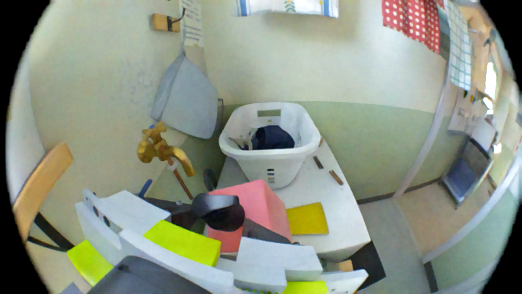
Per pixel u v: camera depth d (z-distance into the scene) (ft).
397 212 3.514
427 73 1.643
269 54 1.905
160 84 1.012
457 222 1.881
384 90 2.069
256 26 1.655
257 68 2.032
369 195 3.884
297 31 1.681
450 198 2.879
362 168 3.182
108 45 0.406
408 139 2.646
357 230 1.127
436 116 2.099
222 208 0.326
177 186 1.303
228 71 2.053
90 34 0.235
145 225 0.169
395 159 3.022
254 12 1.214
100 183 0.472
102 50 0.376
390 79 1.927
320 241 1.115
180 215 0.279
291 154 1.157
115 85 0.565
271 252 0.208
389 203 3.895
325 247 1.058
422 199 3.528
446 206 2.730
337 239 1.099
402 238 2.722
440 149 2.789
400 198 3.919
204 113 1.491
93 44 0.291
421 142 2.674
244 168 1.463
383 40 1.543
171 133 1.260
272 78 2.120
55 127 0.179
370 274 2.238
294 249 0.224
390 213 3.574
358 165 3.122
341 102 2.289
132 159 0.764
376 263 2.430
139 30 0.619
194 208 0.338
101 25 0.279
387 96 2.126
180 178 1.282
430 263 1.438
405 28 0.794
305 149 1.178
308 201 1.501
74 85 0.259
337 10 1.125
